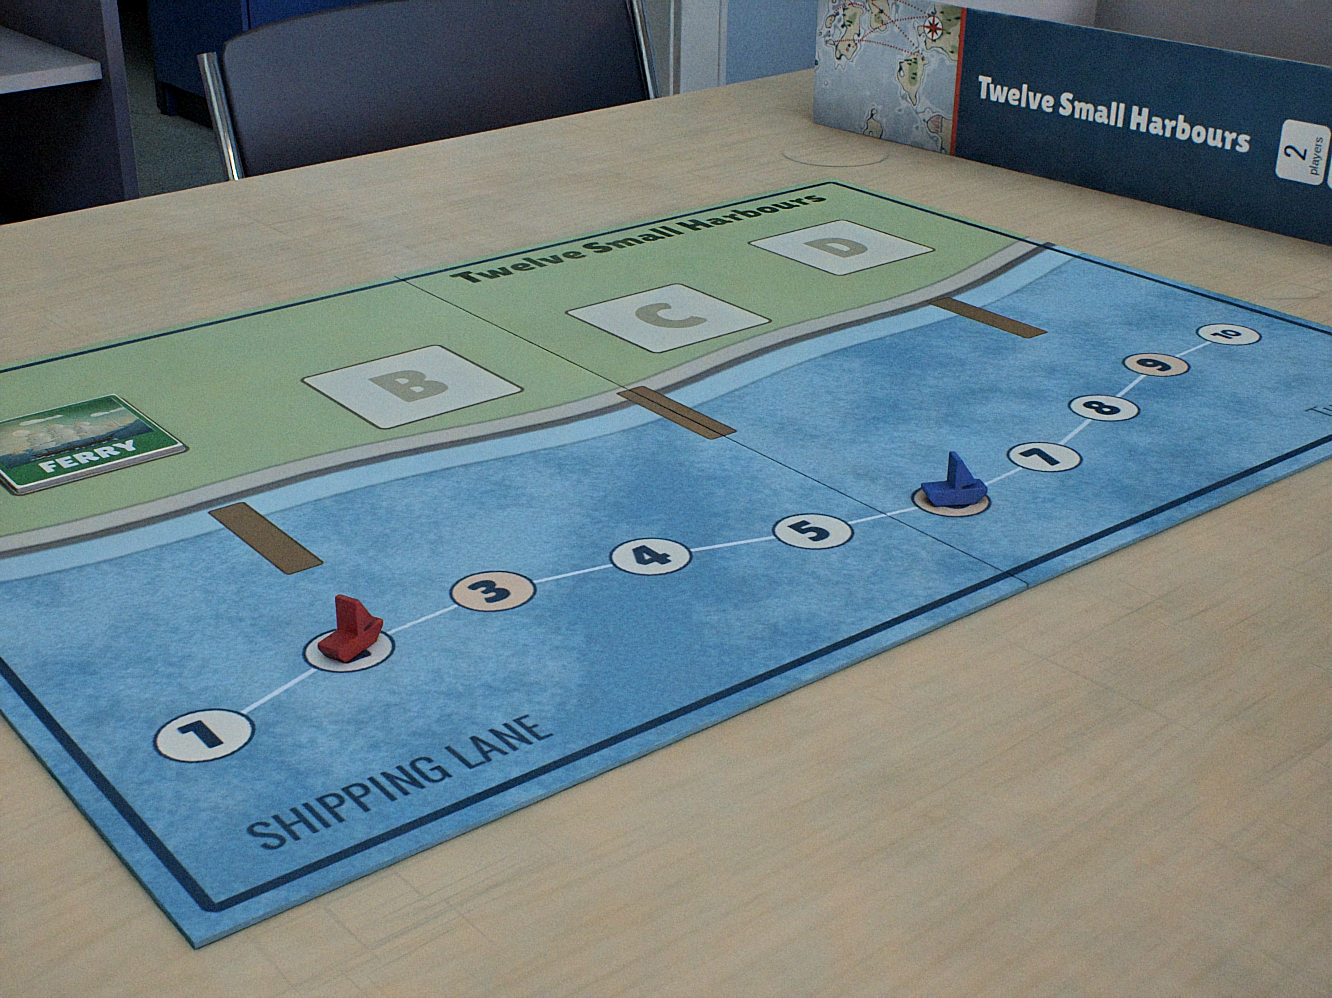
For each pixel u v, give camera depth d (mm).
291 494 610
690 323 763
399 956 396
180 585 550
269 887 415
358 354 732
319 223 910
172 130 4180
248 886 415
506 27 1342
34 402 687
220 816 440
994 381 699
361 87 1276
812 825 439
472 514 594
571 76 1375
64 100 2013
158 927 406
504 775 456
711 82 3103
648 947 398
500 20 1339
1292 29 1144
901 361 720
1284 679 500
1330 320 767
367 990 386
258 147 1228
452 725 477
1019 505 597
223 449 645
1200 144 899
